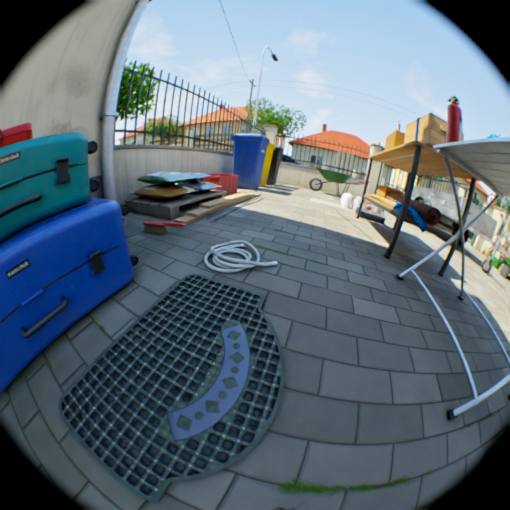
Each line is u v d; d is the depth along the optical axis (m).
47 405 0.099
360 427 0.205
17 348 0.109
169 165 1.676
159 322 0.399
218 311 0.479
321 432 0.211
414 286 0.683
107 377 0.231
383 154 1.154
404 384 0.271
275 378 0.312
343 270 0.758
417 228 2.403
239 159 2.481
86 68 0.270
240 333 0.407
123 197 1.275
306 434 0.210
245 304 0.507
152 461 0.122
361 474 0.111
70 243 0.275
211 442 0.186
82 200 0.325
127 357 0.292
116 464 0.086
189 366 0.314
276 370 0.330
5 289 0.105
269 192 2.661
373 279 0.712
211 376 0.301
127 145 1.097
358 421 0.219
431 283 0.723
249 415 0.237
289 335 0.430
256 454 0.176
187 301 0.482
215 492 0.101
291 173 4.595
